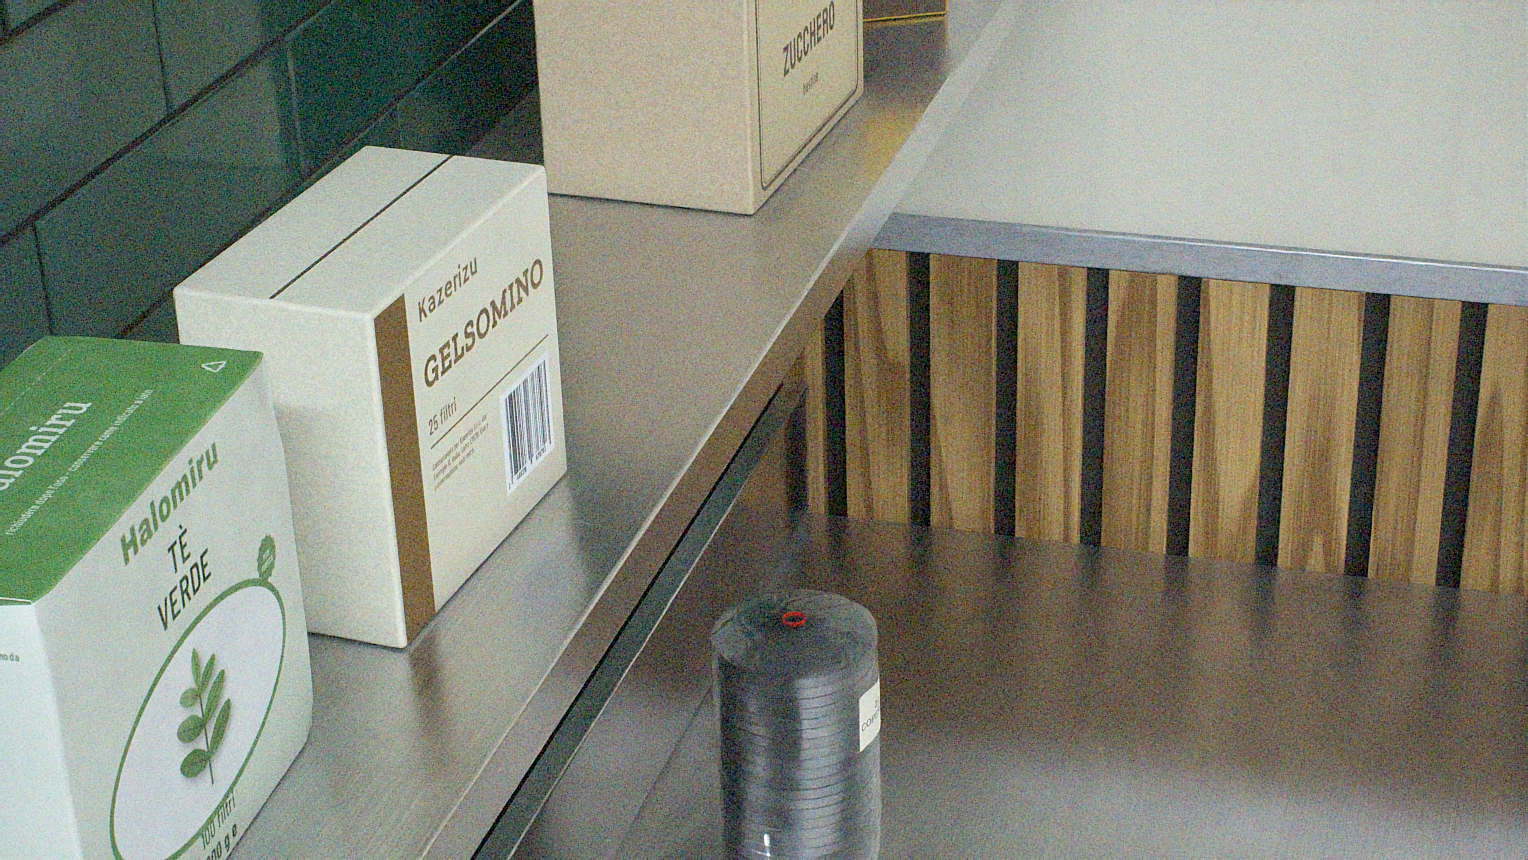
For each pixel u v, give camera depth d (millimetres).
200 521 750
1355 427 1795
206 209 1067
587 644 910
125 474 723
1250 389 1792
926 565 1847
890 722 1678
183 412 755
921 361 1864
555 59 1203
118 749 712
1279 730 1658
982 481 1880
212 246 1075
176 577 738
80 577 685
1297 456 1804
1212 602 1794
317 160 1158
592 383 1060
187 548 744
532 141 1294
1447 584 1827
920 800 1603
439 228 892
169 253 1042
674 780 1629
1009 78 1748
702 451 1014
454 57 1291
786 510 1850
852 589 1822
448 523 905
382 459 856
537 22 1197
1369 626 1762
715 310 1118
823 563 1854
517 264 928
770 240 1181
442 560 905
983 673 1725
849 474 1908
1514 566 1795
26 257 944
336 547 878
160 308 1042
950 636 1765
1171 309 1782
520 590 921
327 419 856
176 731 746
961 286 1818
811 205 1214
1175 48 1708
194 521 747
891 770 1632
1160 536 1860
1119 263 1778
